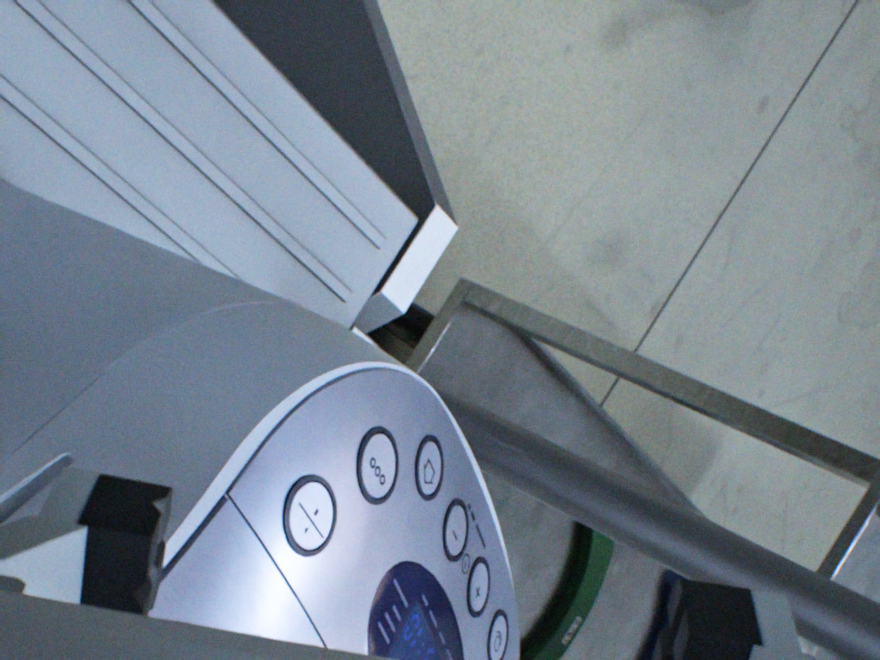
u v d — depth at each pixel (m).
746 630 0.231
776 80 2.856
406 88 0.933
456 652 0.552
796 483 3.484
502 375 2.328
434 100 2.320
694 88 2.710
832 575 1.849
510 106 2.430
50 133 0.693
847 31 2.942
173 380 0.465
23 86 0.677
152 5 0.702
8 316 0.500
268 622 0.459
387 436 0.495
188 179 0.753
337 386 0.475
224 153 0.761
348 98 0.923
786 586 0.711
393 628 0.511
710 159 2.818
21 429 0.464
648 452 3.051
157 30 0.710
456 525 0.540
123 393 0.465
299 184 0.799
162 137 0.734
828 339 3.333
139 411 0.460
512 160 2.480
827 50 2.924
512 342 2.314
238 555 0.448
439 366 2.228
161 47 0.715
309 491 0.466
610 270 2.752
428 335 2.215
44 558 0.220
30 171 0.695
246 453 0.449
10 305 0.504
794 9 2.809
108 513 0.229
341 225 0.829
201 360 0.470
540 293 2.651
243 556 0.449
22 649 0.184
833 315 3.308
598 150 2.607
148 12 0.702
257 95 0.760
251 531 0.451
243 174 0.773
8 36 0.664
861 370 3.478
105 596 0.231
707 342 3.038
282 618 0.463
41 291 0.506
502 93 2.408
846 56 2.972
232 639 0.193
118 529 0.226
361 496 0.486
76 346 0.482
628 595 2.797
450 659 0.548
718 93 2.759
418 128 0.913
